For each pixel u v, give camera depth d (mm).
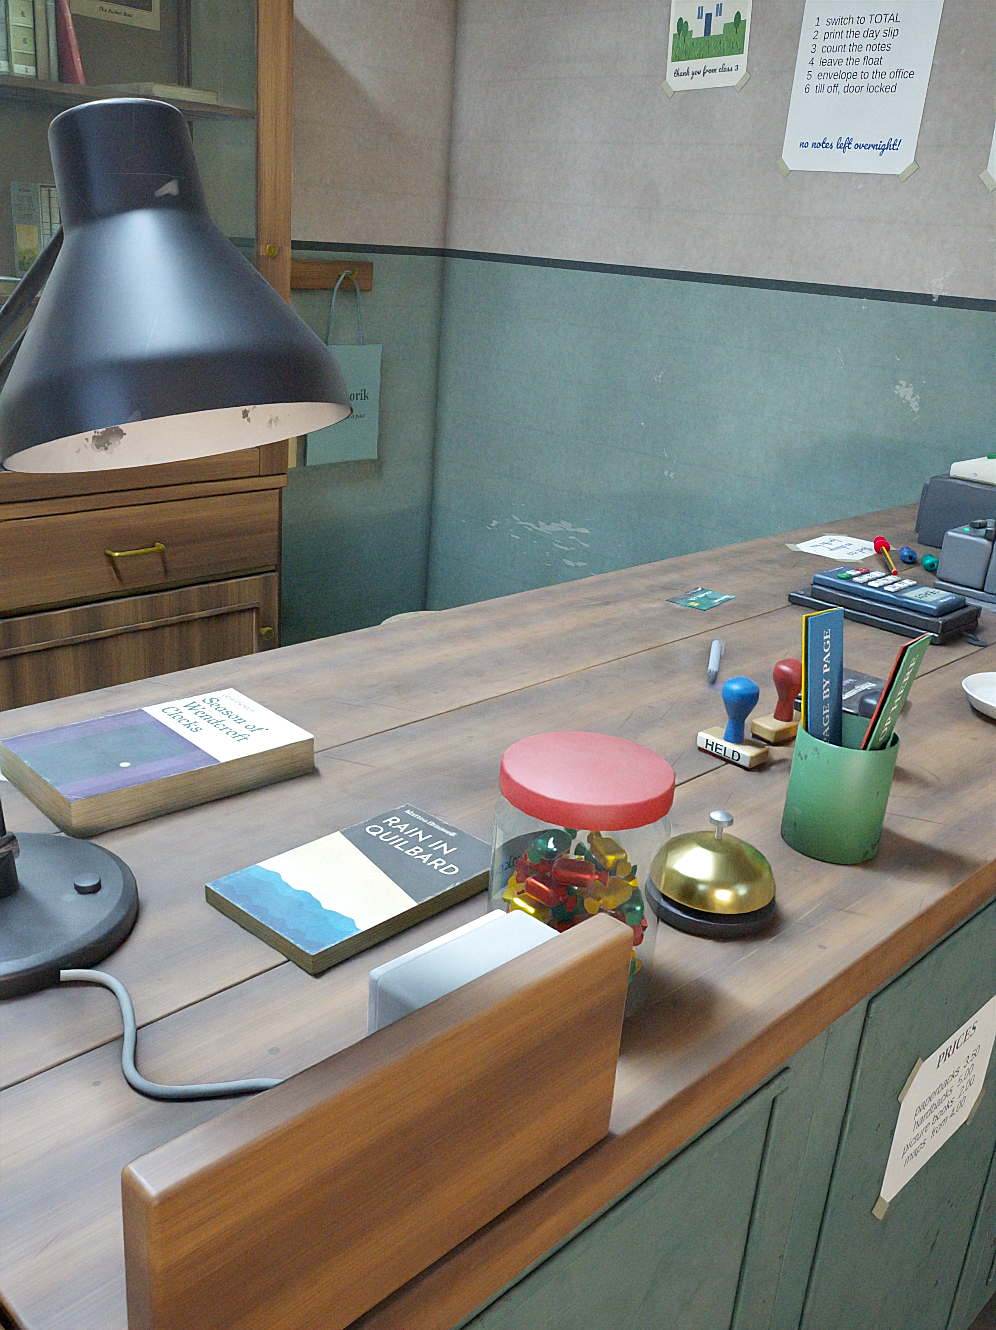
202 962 701
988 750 1090
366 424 3170
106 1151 557
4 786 891
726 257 2657
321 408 508
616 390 2945
